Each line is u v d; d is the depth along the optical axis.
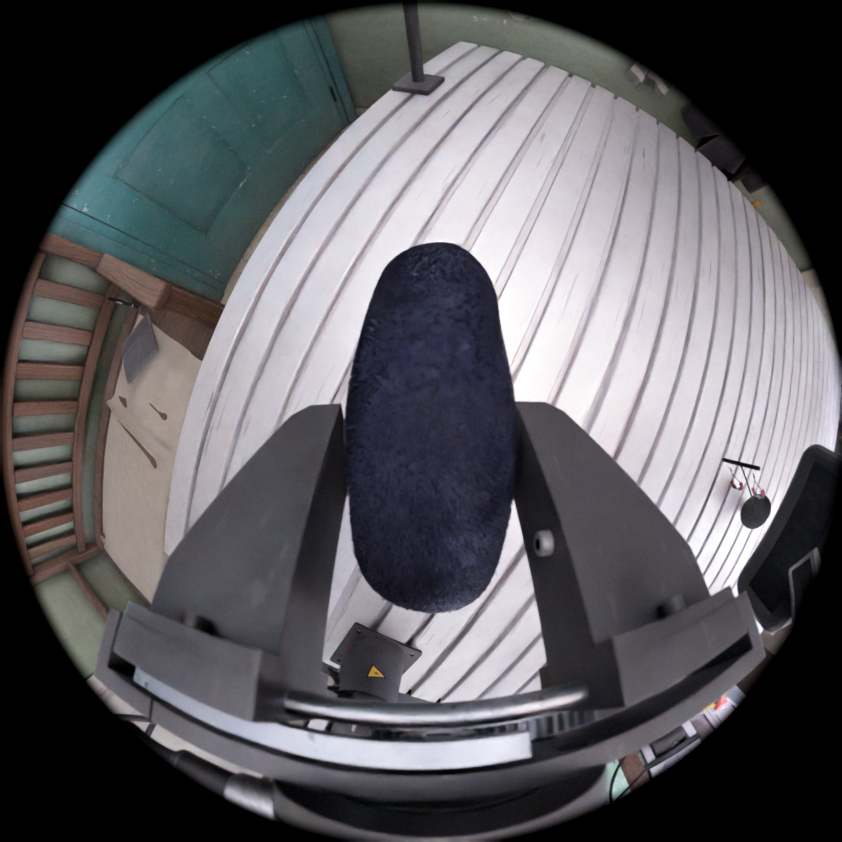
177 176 0.478
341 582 0.297
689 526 0.270
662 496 0.275
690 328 0.259
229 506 0.061
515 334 0.271
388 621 0.297
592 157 0.247
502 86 0.243
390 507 0.080
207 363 0.291
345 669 0.244
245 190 0.774
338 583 0.297
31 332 0.246
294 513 0.061
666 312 0.259
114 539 0.642
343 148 0.266
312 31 0.323
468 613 0.291
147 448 0.564
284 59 0.389
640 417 0.268
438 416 0.076
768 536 0.106
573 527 0.057
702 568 0.271
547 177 0.266
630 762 0.453
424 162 0.270
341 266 0.276
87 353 0.481
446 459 0.077
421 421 0.077
